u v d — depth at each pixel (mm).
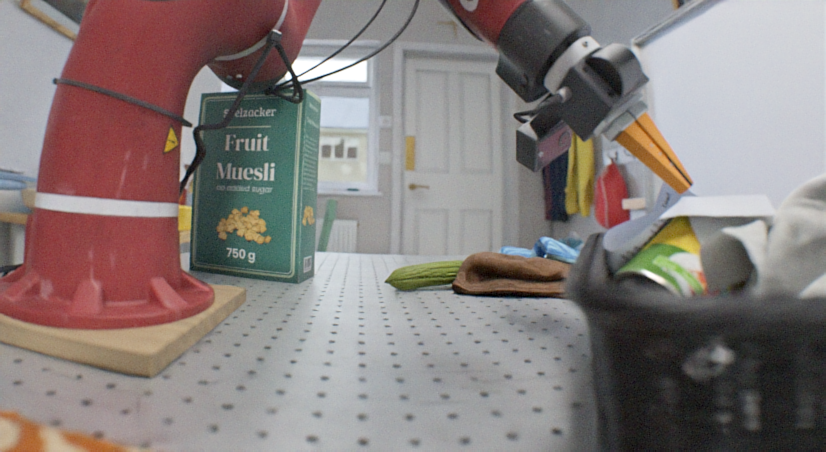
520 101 2959
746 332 82
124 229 287
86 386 186
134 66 287
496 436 167
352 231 2724
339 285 562
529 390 216
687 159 820
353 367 263
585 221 2351
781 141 554
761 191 597
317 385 230
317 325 362
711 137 742
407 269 539
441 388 228
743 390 81
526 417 183
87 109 275
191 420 172
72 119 274
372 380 241
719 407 83
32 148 1222
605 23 2143
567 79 317
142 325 256
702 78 768
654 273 212
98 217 276
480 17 367
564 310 401
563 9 325
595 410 134
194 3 308
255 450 154
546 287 477
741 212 206
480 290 495
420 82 3067
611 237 302
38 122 1249
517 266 513
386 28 3046
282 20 424
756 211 200
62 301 252
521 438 163
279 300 452
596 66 299
